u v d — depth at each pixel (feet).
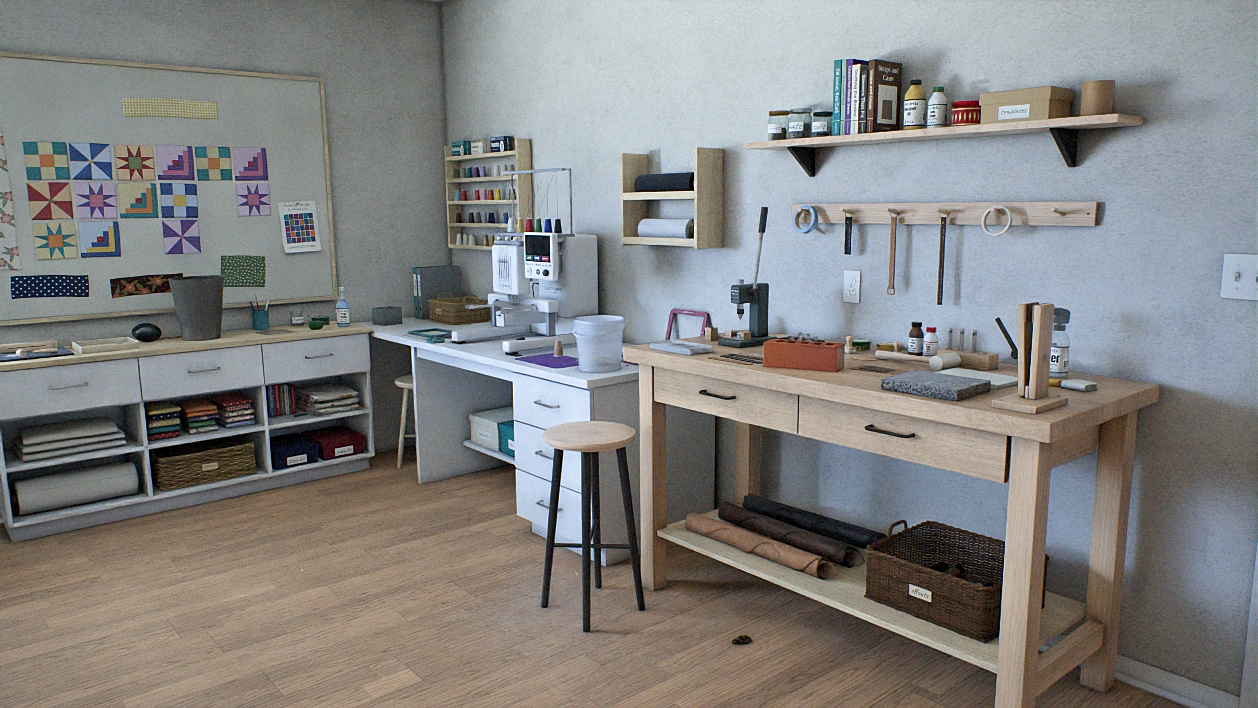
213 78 14.453
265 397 14.413
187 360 13.526
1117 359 8.381
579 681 8.737
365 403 15.670
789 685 8.622
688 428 12.113
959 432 7.407
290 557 11.914
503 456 14.445
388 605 10.448
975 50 9.081
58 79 13.109
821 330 10.978
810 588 9.012
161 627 9.963
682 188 11.993
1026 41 8.681
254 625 9.985
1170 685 8.321
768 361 9.061
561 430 10.068
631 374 11.285
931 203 9.584
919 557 9.395
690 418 12.115
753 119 11.414
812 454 11.313
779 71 11.009
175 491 13.719
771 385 8.751
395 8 16.383
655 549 10.686
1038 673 7.513
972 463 7.350
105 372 12.835
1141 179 8.046
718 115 11.865
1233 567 7.844
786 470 11.677
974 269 9.363
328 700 8.451
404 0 16.475
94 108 13.444
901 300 10.073
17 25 12.803
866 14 9.990
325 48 15.653
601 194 13.929
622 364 11.890
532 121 15.108
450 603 10.482
